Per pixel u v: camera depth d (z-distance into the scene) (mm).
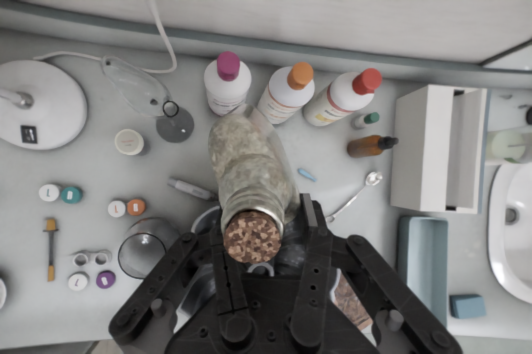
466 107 413
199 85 436
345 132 471
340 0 299
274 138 180
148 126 426
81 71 412
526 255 647
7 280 401
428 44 383
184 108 434
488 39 371
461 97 421
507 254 641
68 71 410
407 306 95
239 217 87
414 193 423
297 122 459
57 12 352
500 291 512
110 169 419
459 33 356
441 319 469
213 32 379
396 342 91
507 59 406
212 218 421
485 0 298
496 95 509
